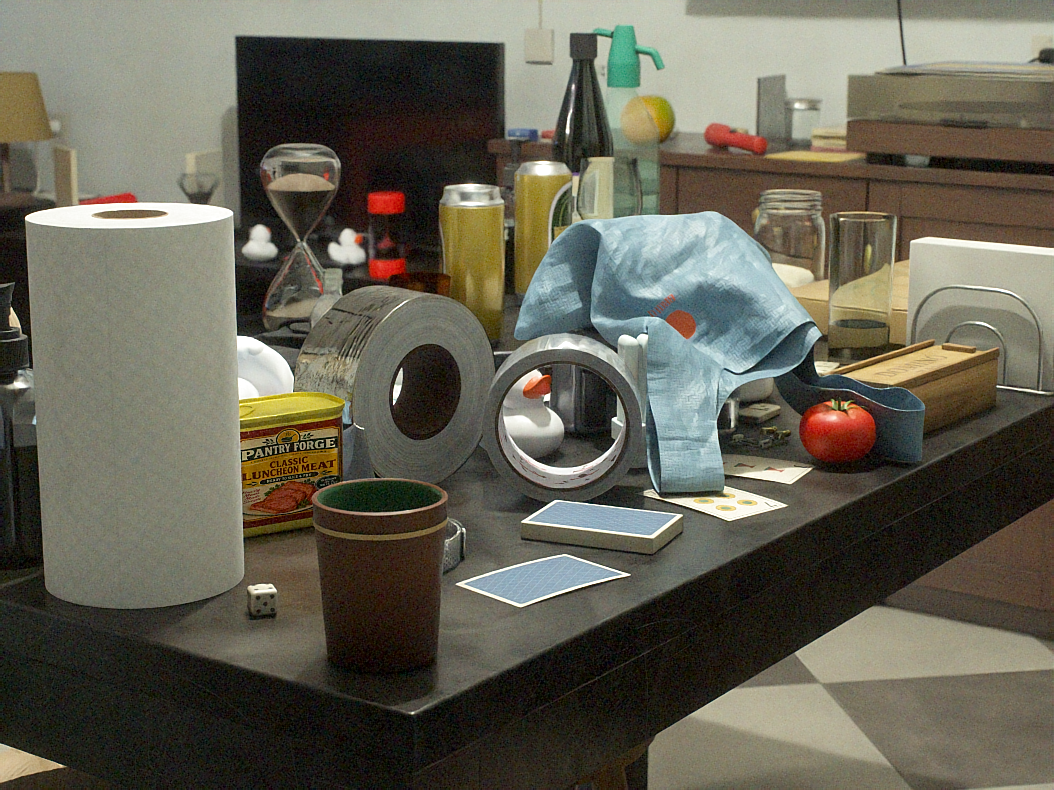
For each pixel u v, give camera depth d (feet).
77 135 16.578
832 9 12.304
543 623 3.750
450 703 3.376
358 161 13.745
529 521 4.301
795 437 5.236
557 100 13.645
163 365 3.748
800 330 4.926
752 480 4.797
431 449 4.715
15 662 4.090
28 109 15.586
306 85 13.906
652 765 9.220
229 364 3.882
